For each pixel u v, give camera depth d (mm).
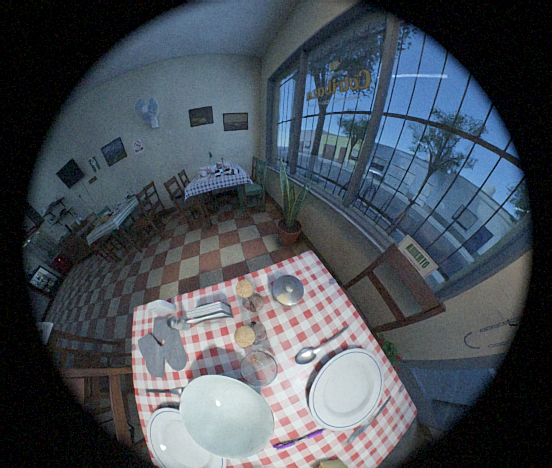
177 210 2037
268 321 276
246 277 367
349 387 128
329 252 1112
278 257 1332
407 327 379
